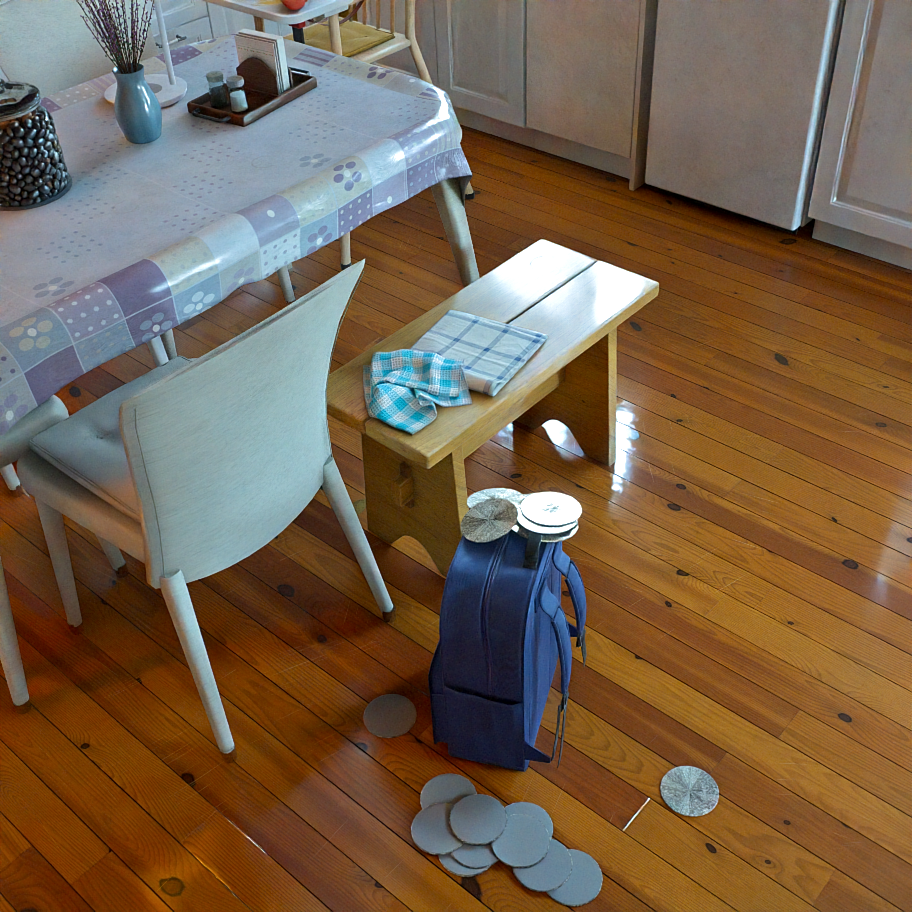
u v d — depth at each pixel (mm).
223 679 2216
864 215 3224
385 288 3329
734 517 2513
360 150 2307
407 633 2289
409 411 2108
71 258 2020
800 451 2679
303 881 1878
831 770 2001
